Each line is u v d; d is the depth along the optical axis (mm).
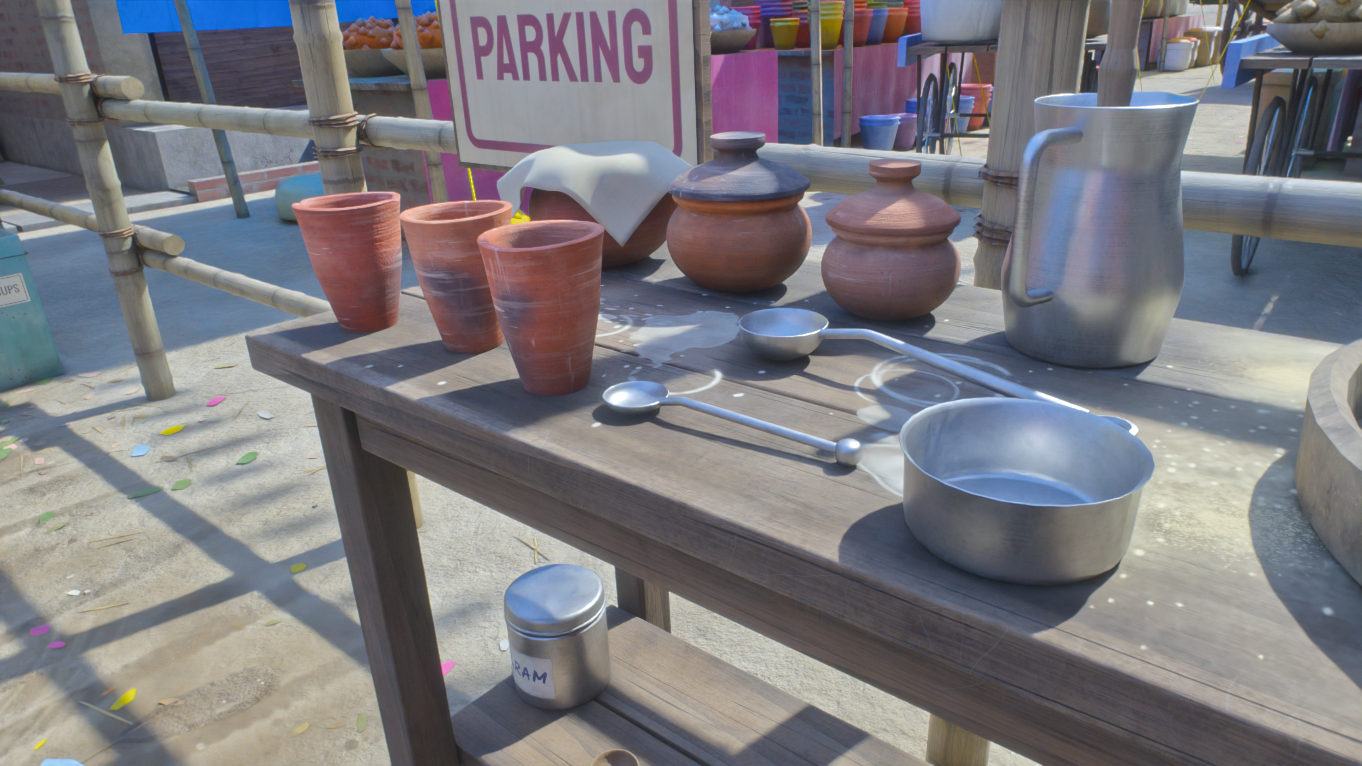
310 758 1348
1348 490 378
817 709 972
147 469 2262
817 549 418
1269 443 500
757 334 619
